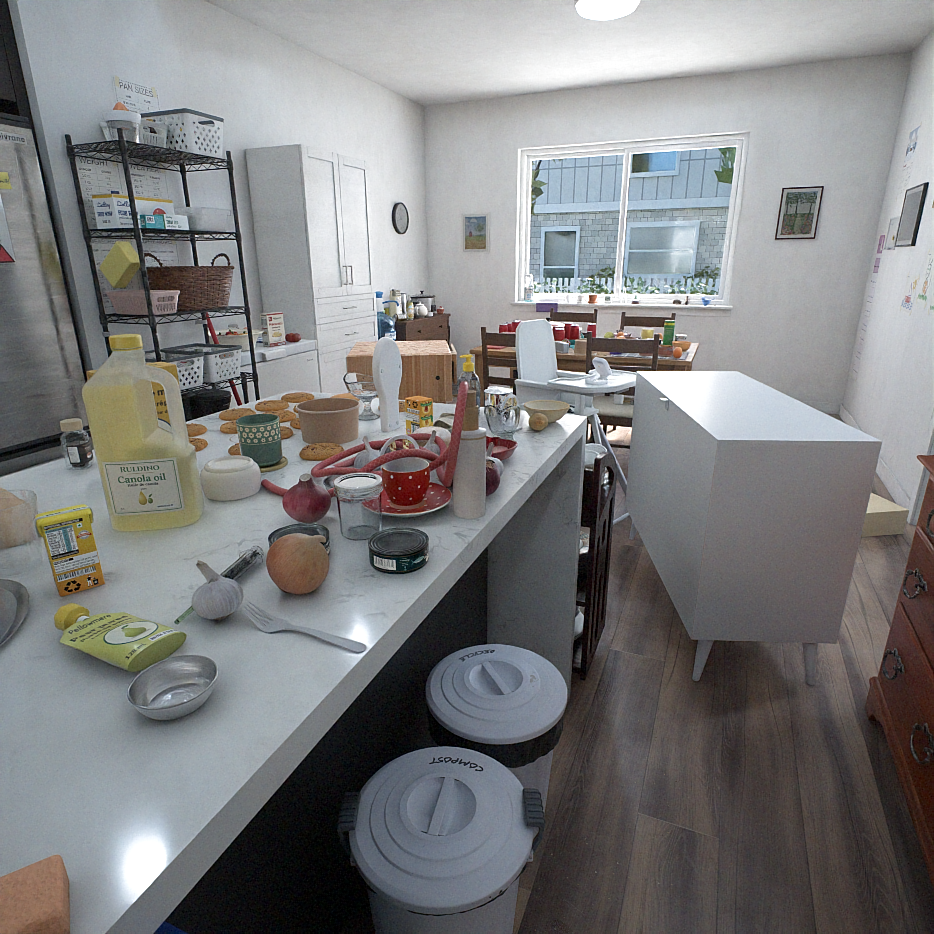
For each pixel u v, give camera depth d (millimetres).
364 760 1277
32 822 468
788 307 5293
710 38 4189
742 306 5428
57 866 402
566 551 1755
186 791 494
